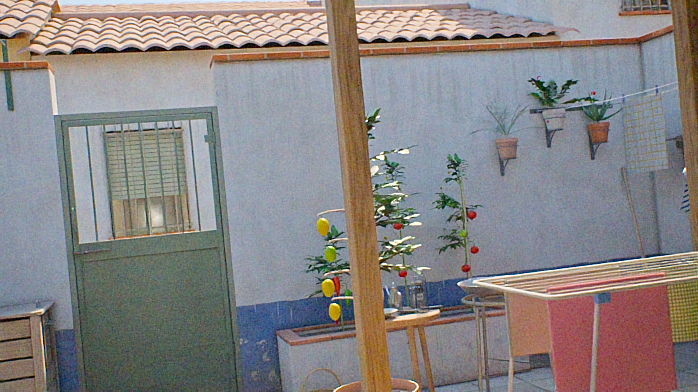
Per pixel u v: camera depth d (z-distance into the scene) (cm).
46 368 413.1
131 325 470.9
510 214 539.8
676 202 548.4
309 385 449.2
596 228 557.7
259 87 494.7
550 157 549.3
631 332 228.9
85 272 464.7
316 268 476.3
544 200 547.1
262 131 494.4
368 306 260.3
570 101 535.4
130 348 470.4
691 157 302.0
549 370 485.4
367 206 261.1
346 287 469.7
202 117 484.6
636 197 567.3
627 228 564.5
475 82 535.3
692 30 298.0
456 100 531.1
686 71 300.4
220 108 487.6
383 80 517.3
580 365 224.0
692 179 302.6
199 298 482.2
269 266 493.2
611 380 226.6
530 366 500.6
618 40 562.7
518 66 544.5
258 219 492.2
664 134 502.9
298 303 497.6
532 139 545.9
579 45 554.7
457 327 475.0
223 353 485.3
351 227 260.5
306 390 448.7
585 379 224.5
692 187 303.1
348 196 260.6
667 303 232.6
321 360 451.5
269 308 492.5
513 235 539.9
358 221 260.1
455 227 528.4
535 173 545.8
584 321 225.1
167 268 477.5
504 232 538.1
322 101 505.6
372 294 260.8
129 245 470.7
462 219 501.2
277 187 496.0
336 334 456.9
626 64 568.0
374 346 260.5
